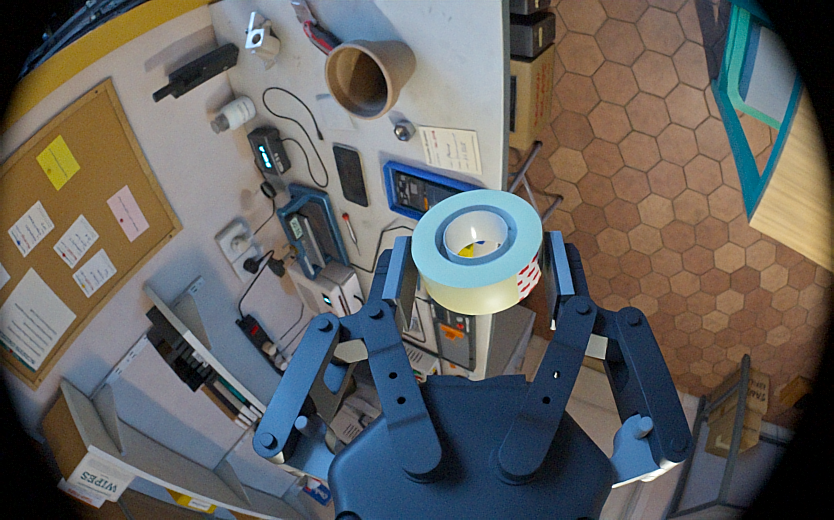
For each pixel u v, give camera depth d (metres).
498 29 0.402
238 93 0.791
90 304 0.625
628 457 0.086
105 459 0.491
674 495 1.348
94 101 0.508
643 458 0.085
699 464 1.456
